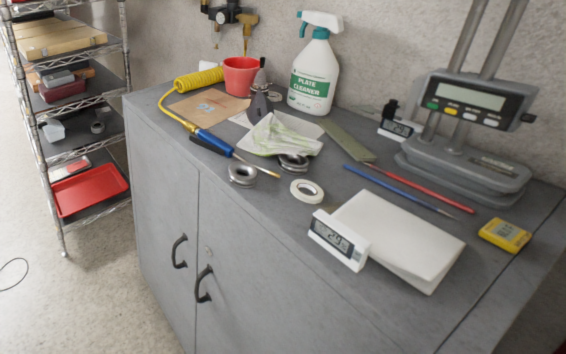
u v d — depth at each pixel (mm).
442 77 453
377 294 338
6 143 2292
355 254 356
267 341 524
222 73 891
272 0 823
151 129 762
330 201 464
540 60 437
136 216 1080
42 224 1528
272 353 519
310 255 389
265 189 500
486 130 506
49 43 1079
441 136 515
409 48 574
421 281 339
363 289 344
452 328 303
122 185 1494
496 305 317
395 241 384
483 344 289
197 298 663
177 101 832
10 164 2035
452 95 444
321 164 541
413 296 333
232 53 1015
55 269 1293
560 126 436
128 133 940
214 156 594
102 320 1090
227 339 662
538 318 504
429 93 468
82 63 1336
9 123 2591
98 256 1329
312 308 408
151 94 892
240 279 555
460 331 300
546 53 431
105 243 1386
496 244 371
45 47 1035
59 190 1515
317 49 652
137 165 931
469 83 428
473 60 500
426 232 388
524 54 449
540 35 432
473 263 358
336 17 609
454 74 450
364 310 337
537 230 388
